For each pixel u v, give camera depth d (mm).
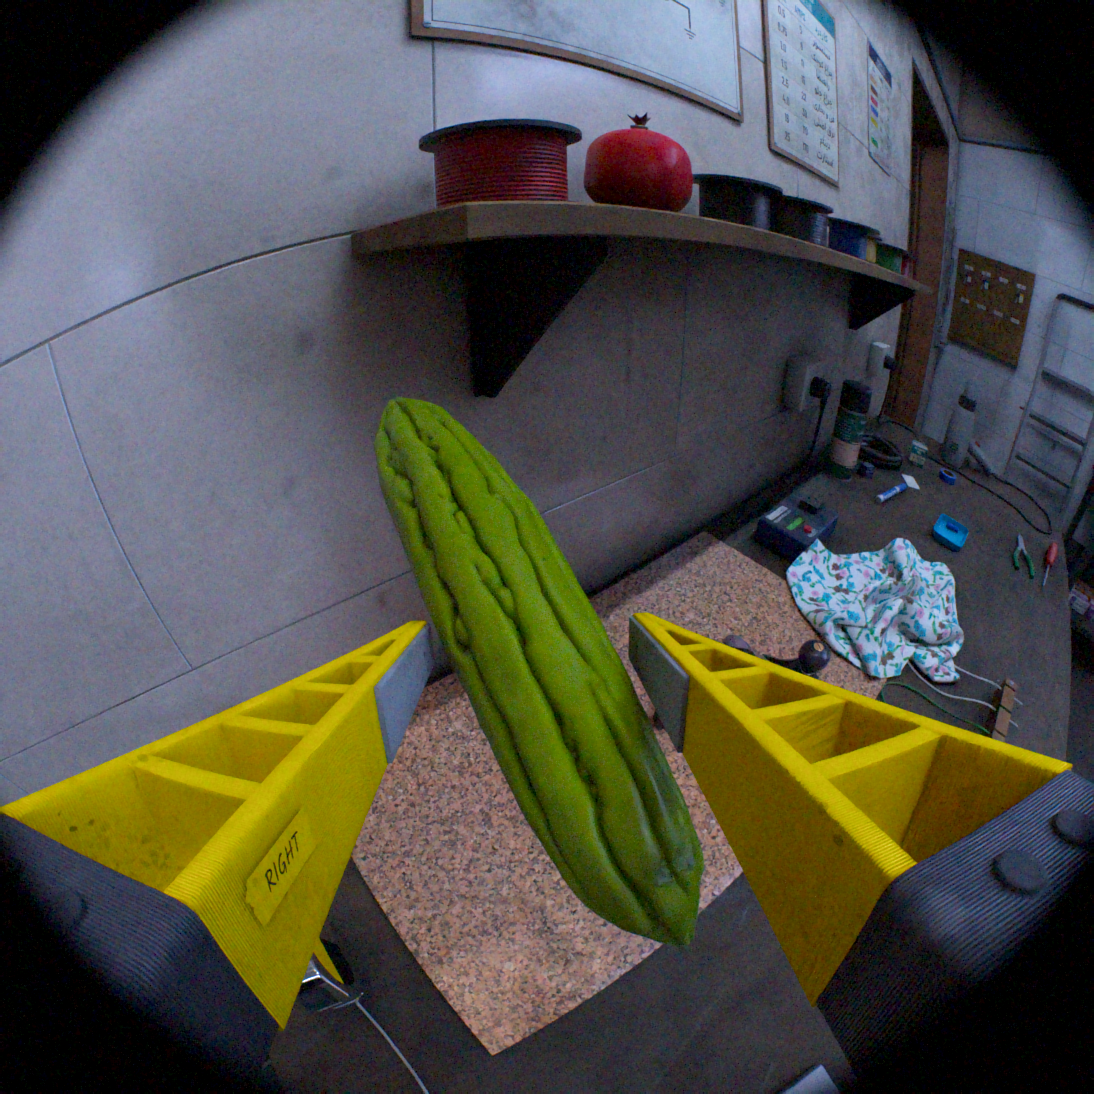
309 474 343
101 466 224
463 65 231
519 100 274
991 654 455
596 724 89
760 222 355
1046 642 443
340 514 375
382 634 459
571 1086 169
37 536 199
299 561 368
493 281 329
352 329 311
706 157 409
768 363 673
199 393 258
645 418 552
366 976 241
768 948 249
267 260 244
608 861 77
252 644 368
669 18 271
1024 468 1550
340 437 346
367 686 69
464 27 205
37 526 197
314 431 330
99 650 263
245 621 355
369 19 171
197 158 171
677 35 288
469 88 247
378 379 343
